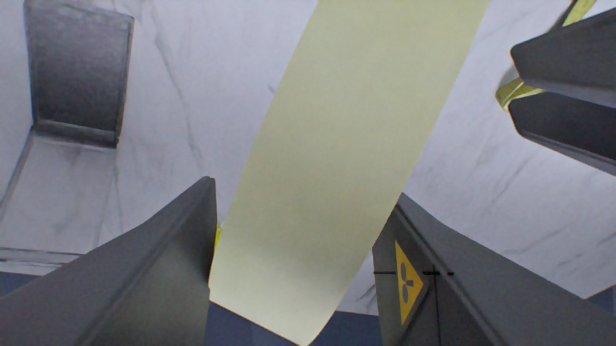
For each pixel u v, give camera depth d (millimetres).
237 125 302
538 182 392
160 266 65
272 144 71
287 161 72
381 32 69
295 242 76
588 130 111
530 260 504
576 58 99
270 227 76
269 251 79
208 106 287
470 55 280
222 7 238
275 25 250
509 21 265
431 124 68
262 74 273
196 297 84
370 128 69
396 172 69
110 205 350
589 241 484
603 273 551
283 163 72
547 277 542
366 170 70
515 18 264
